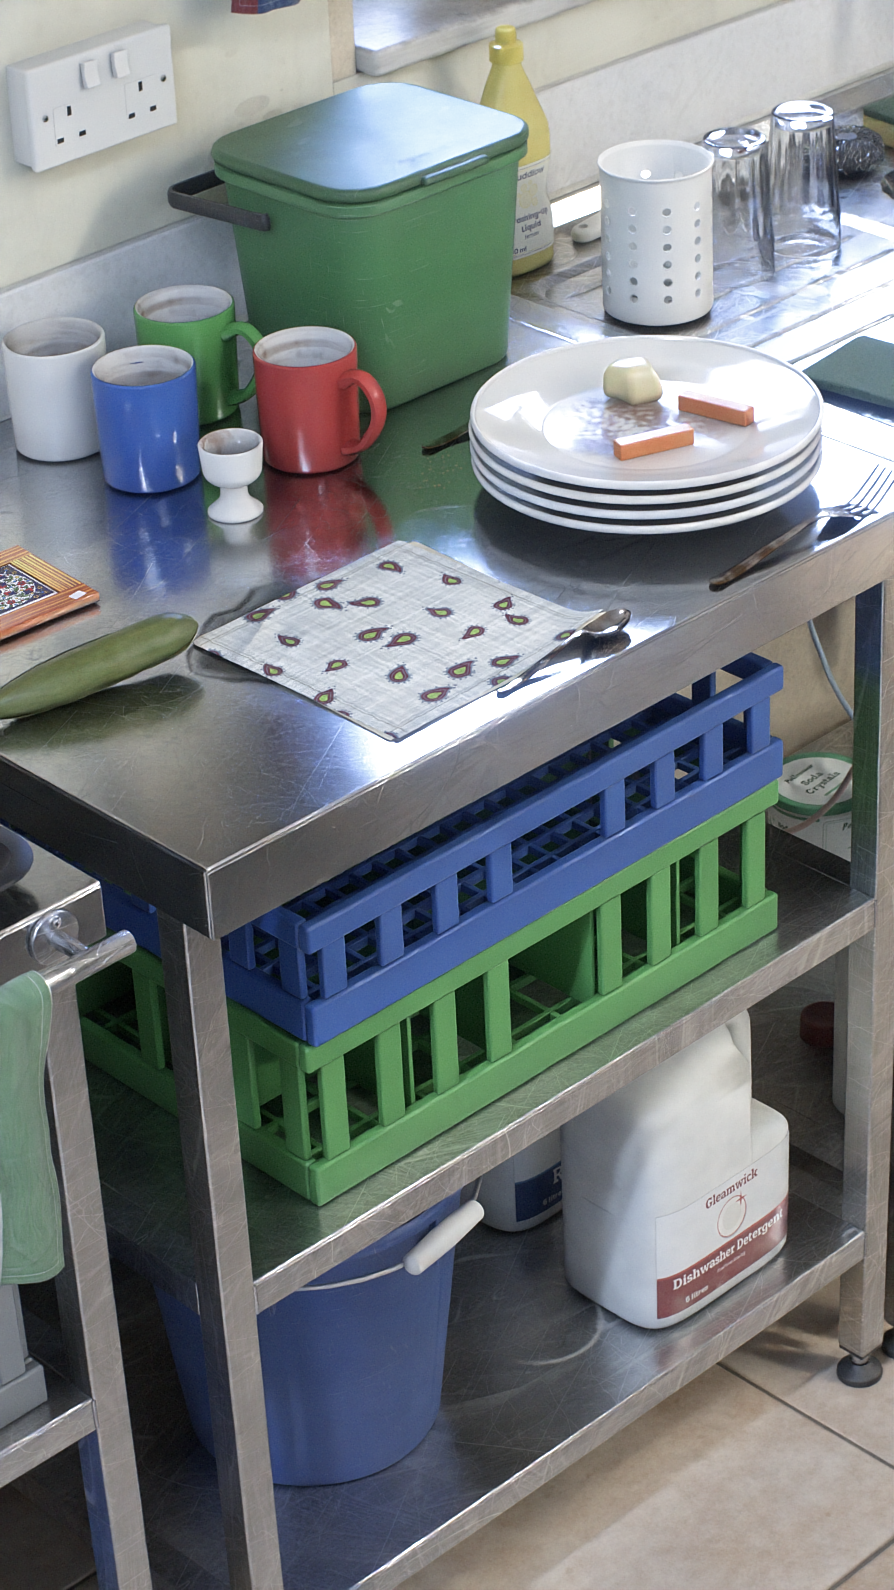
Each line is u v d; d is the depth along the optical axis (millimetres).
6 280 2754
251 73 2860
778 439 2564
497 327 2823
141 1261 2472
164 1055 2620
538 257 3054
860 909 2804
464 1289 2948
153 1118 2597
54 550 2586
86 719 2362
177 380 2620
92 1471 2455
